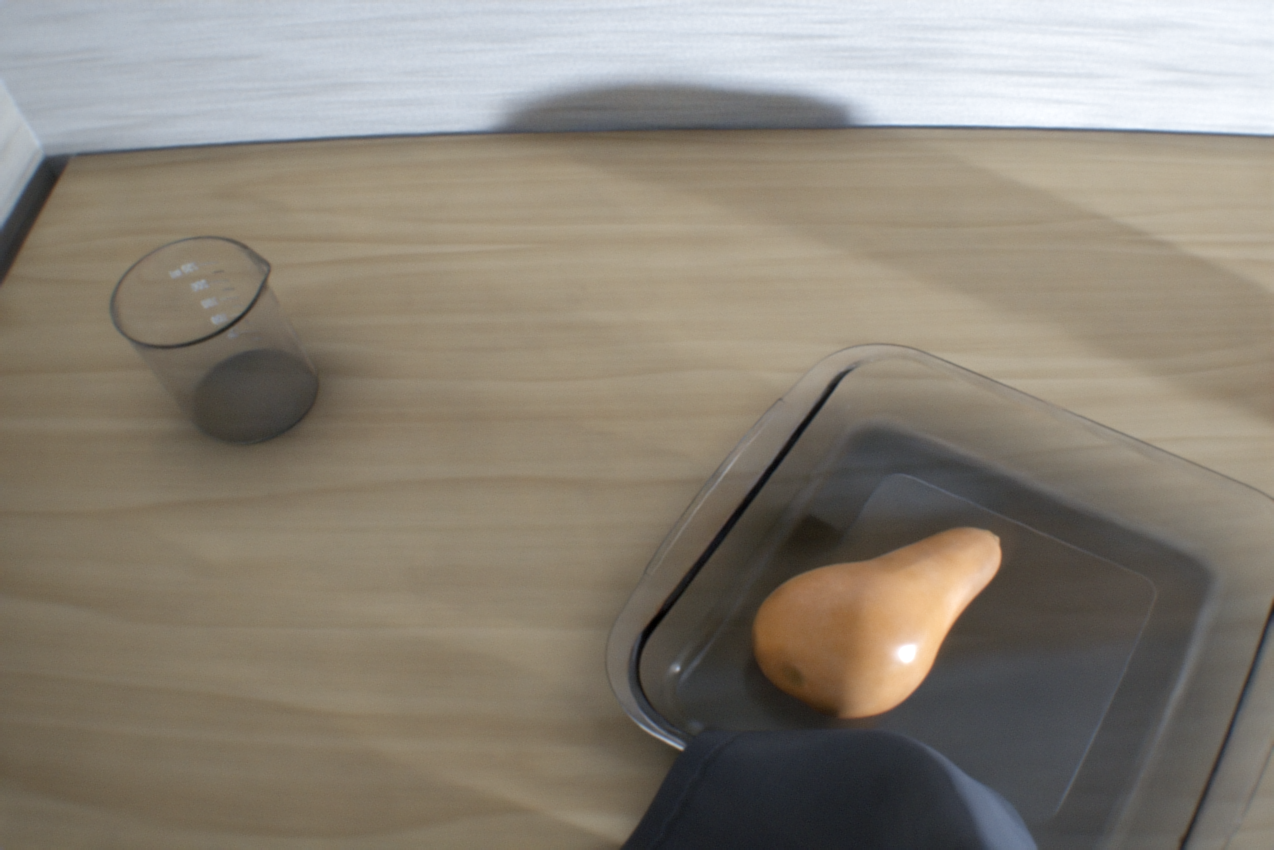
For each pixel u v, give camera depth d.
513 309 0.525
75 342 0.504
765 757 0.323
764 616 0.361
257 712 0.375
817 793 0.314
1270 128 0.644
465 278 0.540
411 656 0.397
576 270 0.545
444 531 0.437
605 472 0.460
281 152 0.611
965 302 0.534
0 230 0.568
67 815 0.338
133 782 0.350
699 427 0.478
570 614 0.412
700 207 0.580
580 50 0.577
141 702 0.374
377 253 0.552
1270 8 0.555
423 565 0.425
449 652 0.399
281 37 0.553
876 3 0.556
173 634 0.396
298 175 0.596
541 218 0.572
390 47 0.566
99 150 0.617
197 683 0.382
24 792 0.342
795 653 0.344
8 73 0.552
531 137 0.621
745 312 0.527
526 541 0.435
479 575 0.423
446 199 0.582
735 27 0.568
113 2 0.518
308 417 0.476
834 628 0.338
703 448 0.470
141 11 0.526
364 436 0.470
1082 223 0.578
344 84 0.588
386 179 0.594
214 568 0.419
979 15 0.564
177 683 0.381
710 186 0.592
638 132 0.625
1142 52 0.588
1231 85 0.611
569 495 0.451
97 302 0.524
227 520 0.436
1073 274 0.550
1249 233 0.577
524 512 0.445
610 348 0.509
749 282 0.541
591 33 0.567
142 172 0.599
